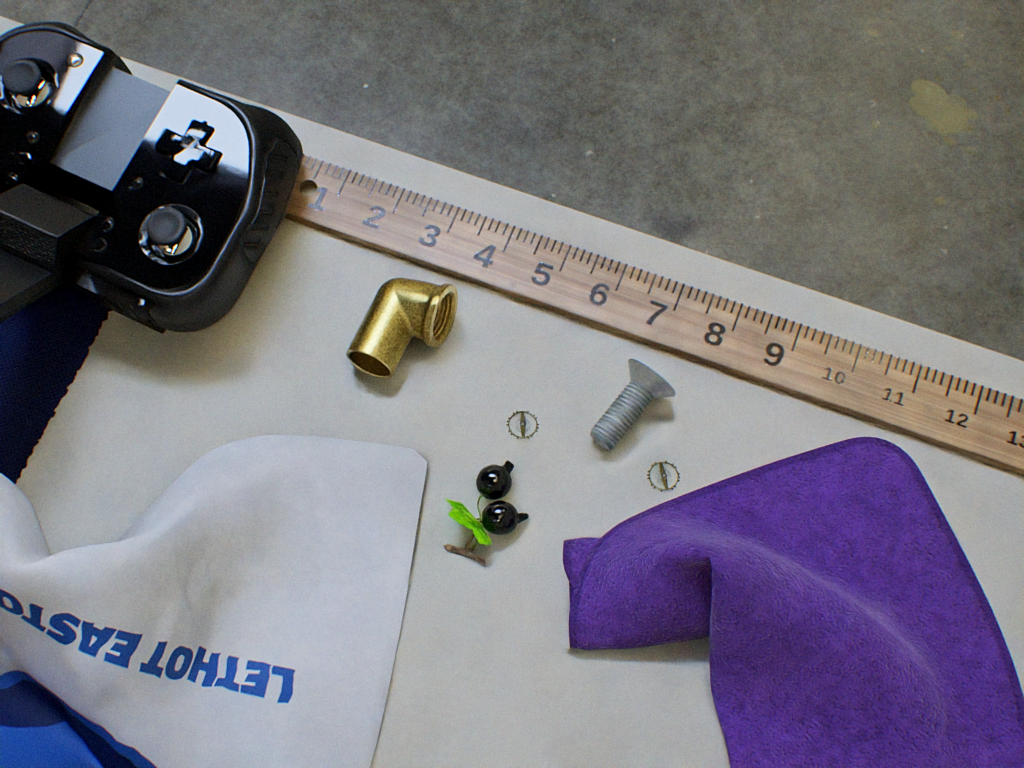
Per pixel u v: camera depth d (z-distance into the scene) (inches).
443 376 23.49
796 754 20.85
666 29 63.09
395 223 24.39
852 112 61.35
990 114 61.27
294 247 24.45
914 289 58.01
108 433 23.13
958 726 21.12
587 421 23.17
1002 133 60.89
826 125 61.10
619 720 21.29
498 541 22.39
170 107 23.17
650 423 23.15
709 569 20.81
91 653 19.85
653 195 59.79
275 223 23.53
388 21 63.34
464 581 22.14
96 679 19.98
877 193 59.77
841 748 20.85
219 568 20.97
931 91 61.74
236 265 22.72
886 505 22.50
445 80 62.10
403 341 23.10
